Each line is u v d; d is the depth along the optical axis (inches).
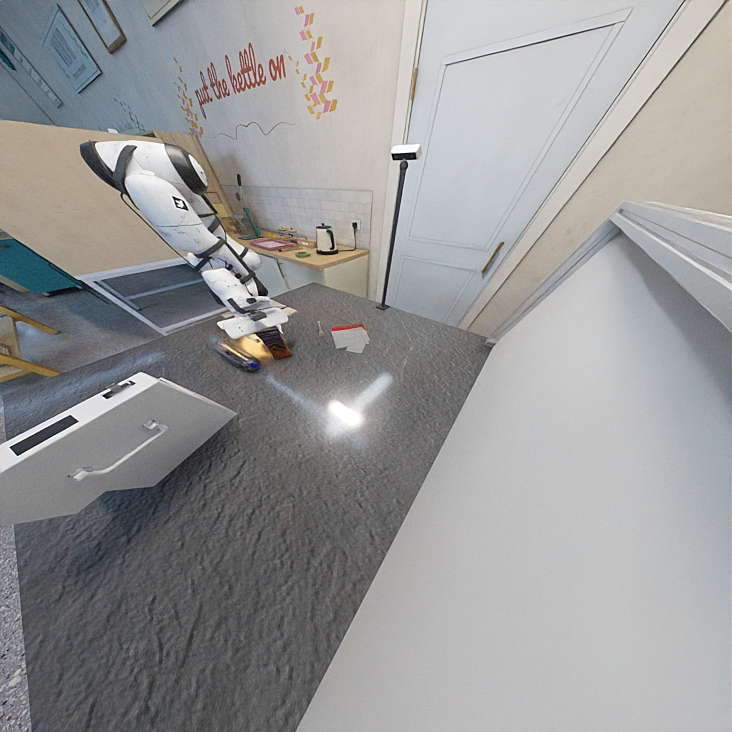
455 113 33.08
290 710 10.12
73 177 39.41
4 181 34.95
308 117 45.61
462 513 9.89
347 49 34.61
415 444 20.55
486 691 4.59
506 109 30.02
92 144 15.25
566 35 23.87
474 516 8.97
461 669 5.33
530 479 7.63
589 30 23.01
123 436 11.72
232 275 23.18
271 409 23.48
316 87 40.83
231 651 11.36
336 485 17.67
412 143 38.84
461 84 30.67
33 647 11.37
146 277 121.10
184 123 68.18
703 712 2.59
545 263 40.59
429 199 44.02
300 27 35.89
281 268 64.95
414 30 29.20
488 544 7.29
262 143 56.99
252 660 11.16
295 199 64.61
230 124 58.38
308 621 12.18
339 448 20.14
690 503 3.85
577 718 3.35
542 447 8.20
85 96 89.88
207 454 19.52
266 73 43.99
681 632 3.07
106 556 14.15
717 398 4.53
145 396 11.81
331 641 11.66
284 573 13.66
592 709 3.28
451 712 4.89
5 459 8.62
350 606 12.63
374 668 8.04
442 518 11.17
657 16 20.75
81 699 10.26
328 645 11.55
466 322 61.55
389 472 18.52
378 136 40.92
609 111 25.65
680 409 5.00
